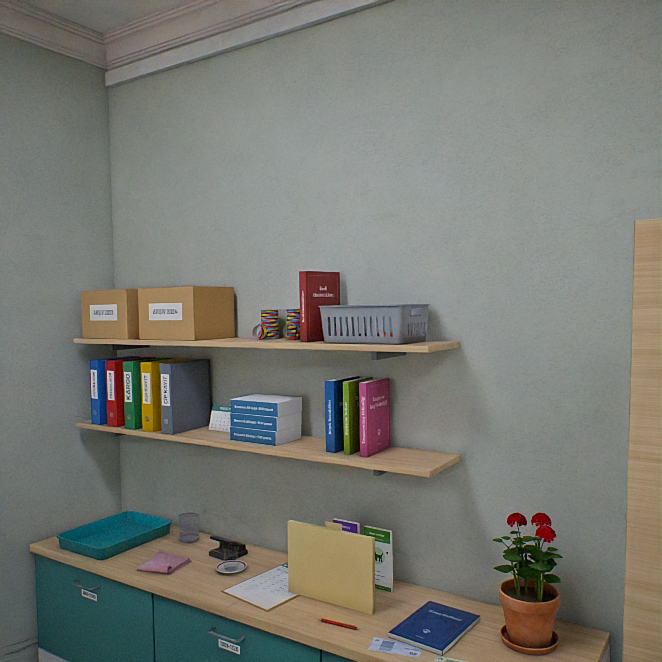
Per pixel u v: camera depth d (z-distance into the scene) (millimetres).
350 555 1989
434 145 2073
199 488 2724
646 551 1337
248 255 2520
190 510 2759
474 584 2064
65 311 2758
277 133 2416
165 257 2775
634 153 1755
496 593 2025
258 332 2509
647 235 1414
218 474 2660
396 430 2195
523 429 1955
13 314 2564
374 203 2203
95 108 2877
